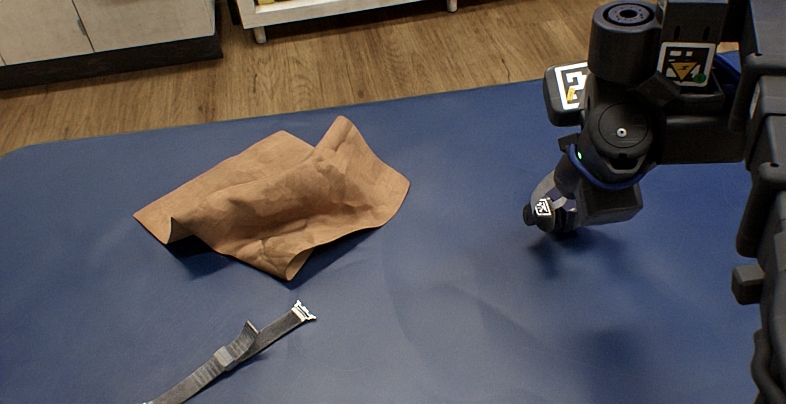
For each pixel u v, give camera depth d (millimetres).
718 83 471
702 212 794
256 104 2293
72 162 972
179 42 2469
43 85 2489
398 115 988
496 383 654
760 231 338
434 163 899
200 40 2476
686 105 465
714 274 728
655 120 493
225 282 779
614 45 465
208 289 774
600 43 471
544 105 973
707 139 467
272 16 2495
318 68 2425
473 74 2309
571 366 660
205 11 2343
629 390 639
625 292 719
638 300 710
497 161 891
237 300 757
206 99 2339
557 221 781
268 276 779
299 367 686
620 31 458
